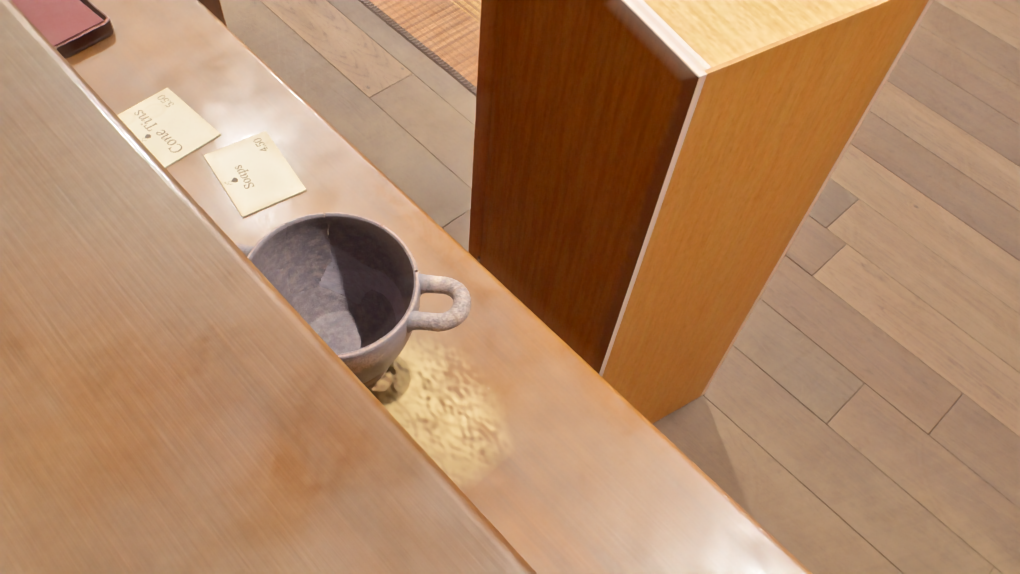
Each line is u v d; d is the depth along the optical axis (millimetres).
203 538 180
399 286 520
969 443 1514
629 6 737
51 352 201
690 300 1100
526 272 1200
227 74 676
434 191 1739
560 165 973
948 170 1890
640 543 492
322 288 538
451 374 543
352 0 2050
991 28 2188
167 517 181
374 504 186
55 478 184
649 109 773
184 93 660
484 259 1332
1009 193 1865
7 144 234
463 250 599
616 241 931
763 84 763
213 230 224
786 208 1035
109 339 204
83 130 239
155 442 190
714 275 1078
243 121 649
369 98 1874
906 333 1636
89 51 678
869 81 883
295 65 1911
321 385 201
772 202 995
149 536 179
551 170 999
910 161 1896
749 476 1446
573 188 969
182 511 182
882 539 1402
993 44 2152
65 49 664
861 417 1526
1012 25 2202
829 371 1575
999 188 1871
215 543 179
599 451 521
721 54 724
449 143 1817
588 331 1097
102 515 180
